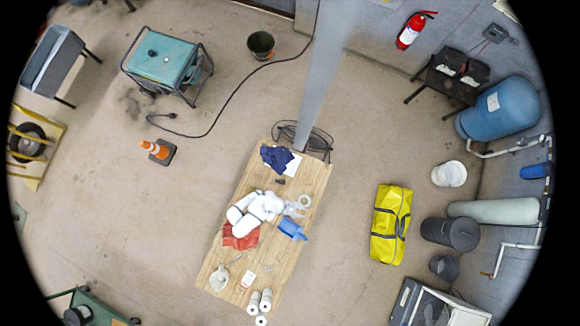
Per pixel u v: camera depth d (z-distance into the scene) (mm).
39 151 2579
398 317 2151
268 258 1669
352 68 2889
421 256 2473
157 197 2597
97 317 2156
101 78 2881
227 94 2825
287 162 1786
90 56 2949
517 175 2080
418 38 2290
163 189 2614
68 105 2688
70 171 2651
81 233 2514
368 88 2839
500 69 2114
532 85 1895
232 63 2903
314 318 2362
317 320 2358
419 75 2701
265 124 2755
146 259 2470
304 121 1184
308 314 2370
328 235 2522
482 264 2097
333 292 2412
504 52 1911
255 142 2714
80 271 2431
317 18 2626
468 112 2444
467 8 1735
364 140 2718
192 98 2817
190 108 2793
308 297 2404
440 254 2474
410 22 2018
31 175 2599
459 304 1641
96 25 3048
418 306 2102
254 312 1375
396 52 2611
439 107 2797
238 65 2897
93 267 2443
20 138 2247
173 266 2459
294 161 1799
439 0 1805
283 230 1697
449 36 2091
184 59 2281
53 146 2670
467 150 2696
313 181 1771
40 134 2519
